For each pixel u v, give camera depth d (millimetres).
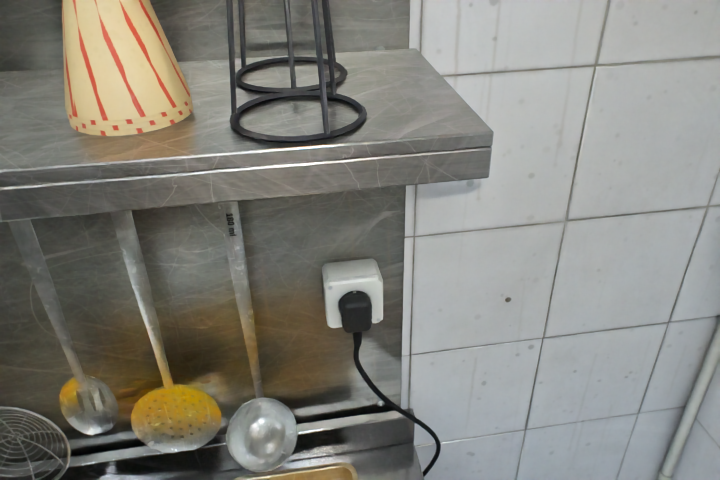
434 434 854
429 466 913
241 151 386
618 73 658
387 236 720
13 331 704
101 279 687
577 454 1025
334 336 791
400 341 815
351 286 696
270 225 685
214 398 814
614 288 831
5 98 484
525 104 659
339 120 430
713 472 952
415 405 891
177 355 764
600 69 651
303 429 849
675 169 740
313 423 858
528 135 680
